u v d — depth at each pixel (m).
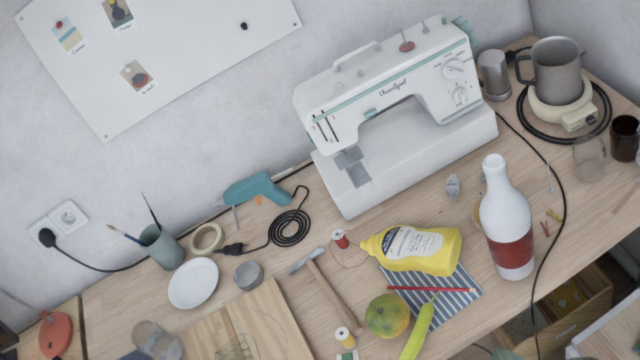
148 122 1.088
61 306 1.214
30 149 0.988
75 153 1.046
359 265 1.038
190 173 1.202
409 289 0.956
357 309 0.968
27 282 1.151
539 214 0.985
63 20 0.878
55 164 1.035
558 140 1.091
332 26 1.150
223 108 1.149
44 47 0.886
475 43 1.045
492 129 1.125
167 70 1.034
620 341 0.990
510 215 0.779
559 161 1.055
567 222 0.951
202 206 1.268
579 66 1.056
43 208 1.074
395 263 0.959
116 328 1.107
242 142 1.217
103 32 0.931
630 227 0.902
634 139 1.026
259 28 1.071
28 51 0.881
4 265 1.092
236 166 1.246
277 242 1.147
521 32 1.385
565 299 1.570
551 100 1.102
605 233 0.906
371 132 1.170
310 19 1.119
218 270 1.142
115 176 1.120
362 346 0.910
